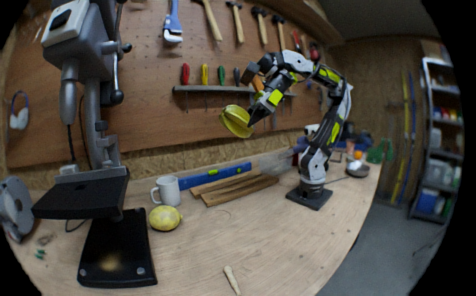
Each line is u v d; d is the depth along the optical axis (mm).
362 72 1391
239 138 790
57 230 198
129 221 339
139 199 518
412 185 756
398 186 994
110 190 192
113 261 184
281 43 806
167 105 570
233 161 767
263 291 168
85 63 181
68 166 369
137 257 218
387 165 1206
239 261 254
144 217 372
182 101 600
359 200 361
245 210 453
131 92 491
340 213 337
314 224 328
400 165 998
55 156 332
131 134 511
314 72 370
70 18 77
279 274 202
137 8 419
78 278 89
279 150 933
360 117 1579
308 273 183
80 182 203
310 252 238
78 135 394
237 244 308
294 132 1025
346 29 1178
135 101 504
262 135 868
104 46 202
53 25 57
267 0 722
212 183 629
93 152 287
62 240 176
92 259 162
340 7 809
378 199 1194
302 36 914
